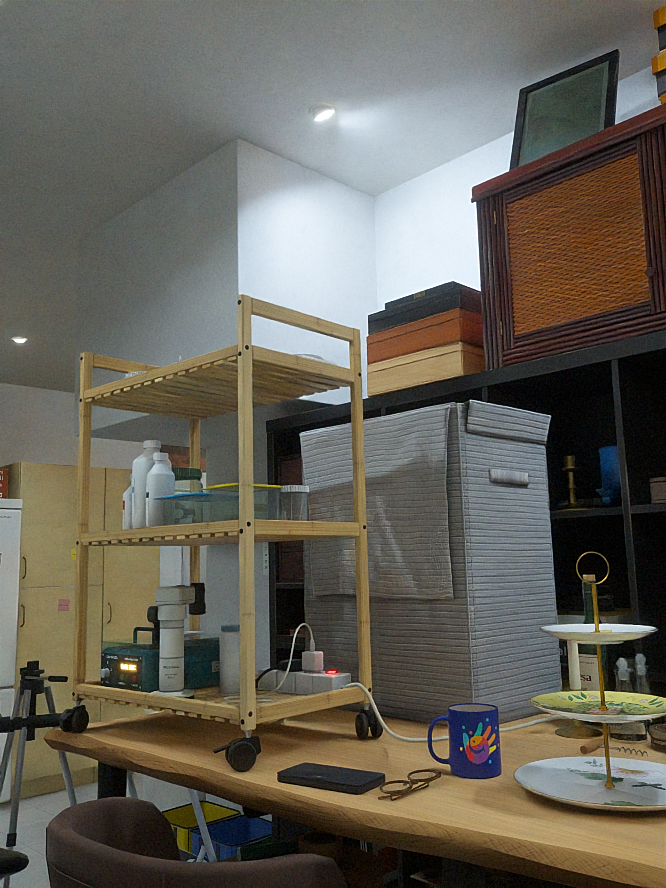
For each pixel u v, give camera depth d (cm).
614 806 104.3
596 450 225.6
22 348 492.2
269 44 212.1
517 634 175.2
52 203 300.1
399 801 115.0
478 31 209.2
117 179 282.8
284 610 267.2
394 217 292.3
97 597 547.0
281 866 106.3
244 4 197.0
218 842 288.2
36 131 251.2
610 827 102.2
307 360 157.8
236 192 254.7
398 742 152.6
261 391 174.3
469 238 266.7
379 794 118.7
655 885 87.4
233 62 219.2
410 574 175.7
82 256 329.3
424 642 172.0
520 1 198.6
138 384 167.6
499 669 169.3
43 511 528.5
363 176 284.7
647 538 184.6
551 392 220.9
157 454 168.0
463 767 126.6
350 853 188.3
